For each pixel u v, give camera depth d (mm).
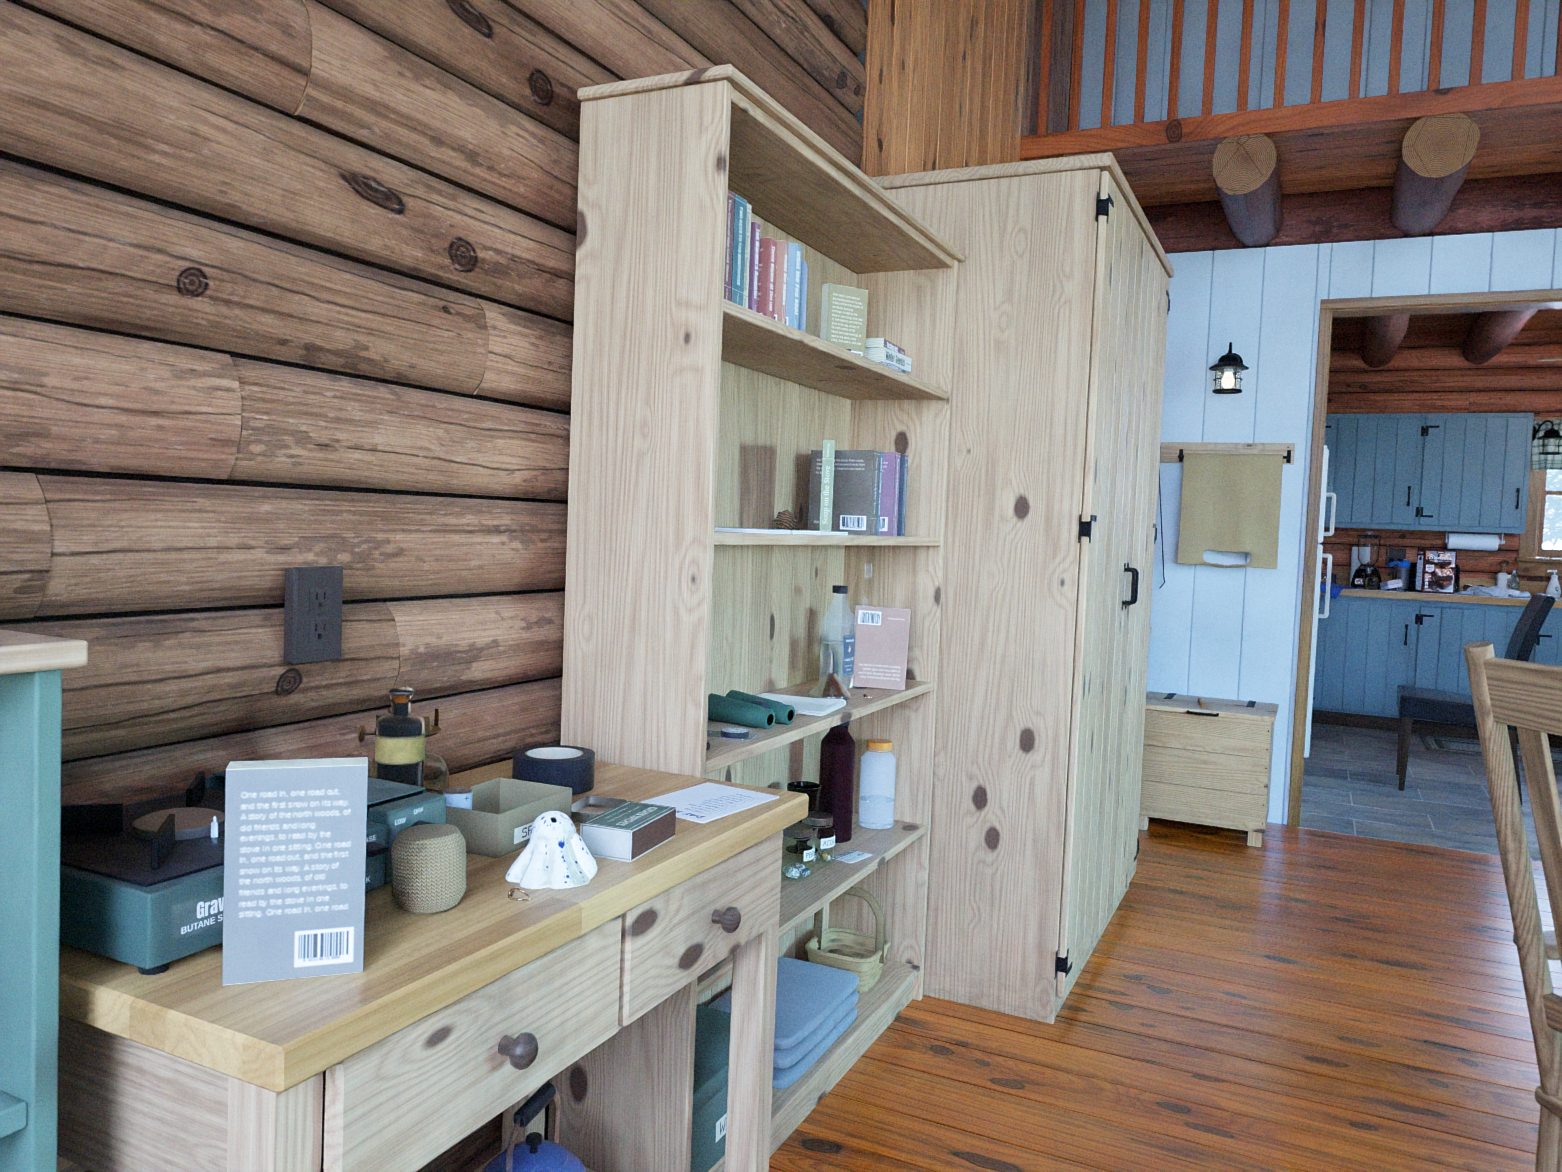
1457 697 5559
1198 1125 2289
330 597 1418
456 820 1279
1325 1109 2375
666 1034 1777
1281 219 4622
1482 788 5676
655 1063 1788
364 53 1456
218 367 1298
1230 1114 2338
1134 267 3040
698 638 1733
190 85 1255
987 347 2760
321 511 1442
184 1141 898
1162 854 4249
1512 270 4379
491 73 1685
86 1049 950
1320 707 7458
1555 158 4183
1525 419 7159
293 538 1393
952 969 2840
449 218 1604
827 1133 2202
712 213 1703
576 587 1831
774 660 2555
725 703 2094
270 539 1364
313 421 1414
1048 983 2734
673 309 1738
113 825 1046
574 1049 1142
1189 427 4911
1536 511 7406
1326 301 4646
